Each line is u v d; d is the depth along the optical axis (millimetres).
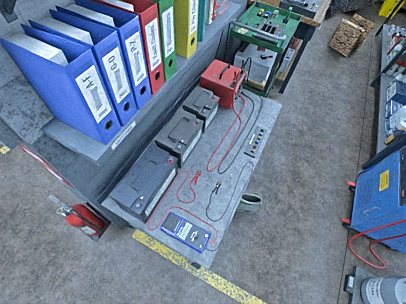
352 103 2711
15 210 1740
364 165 2180
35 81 568
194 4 788
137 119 763
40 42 496
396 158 1559
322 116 2549
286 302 1541
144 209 1059
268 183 2038
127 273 1570
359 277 1612
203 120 1416
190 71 1611
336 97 2747
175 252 1669
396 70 2708
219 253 1688
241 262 1664
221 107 1660
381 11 4110
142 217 1093
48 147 766
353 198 2015
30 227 1682
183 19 807
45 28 516
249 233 1785
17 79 576
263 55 1926
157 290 1528
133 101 713
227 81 1523
